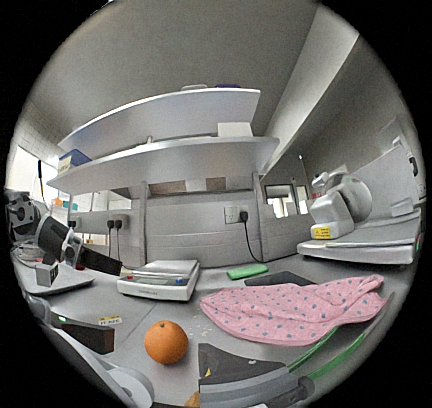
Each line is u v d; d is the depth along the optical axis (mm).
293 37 741
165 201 3238
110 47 638
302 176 3475
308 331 102
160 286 252
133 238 610
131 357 75
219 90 482
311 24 448
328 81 759
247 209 584
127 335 115
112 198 3236
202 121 659
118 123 540
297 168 3534
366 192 285
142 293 242
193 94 488
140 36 688
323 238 422
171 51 1009
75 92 906
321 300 129
